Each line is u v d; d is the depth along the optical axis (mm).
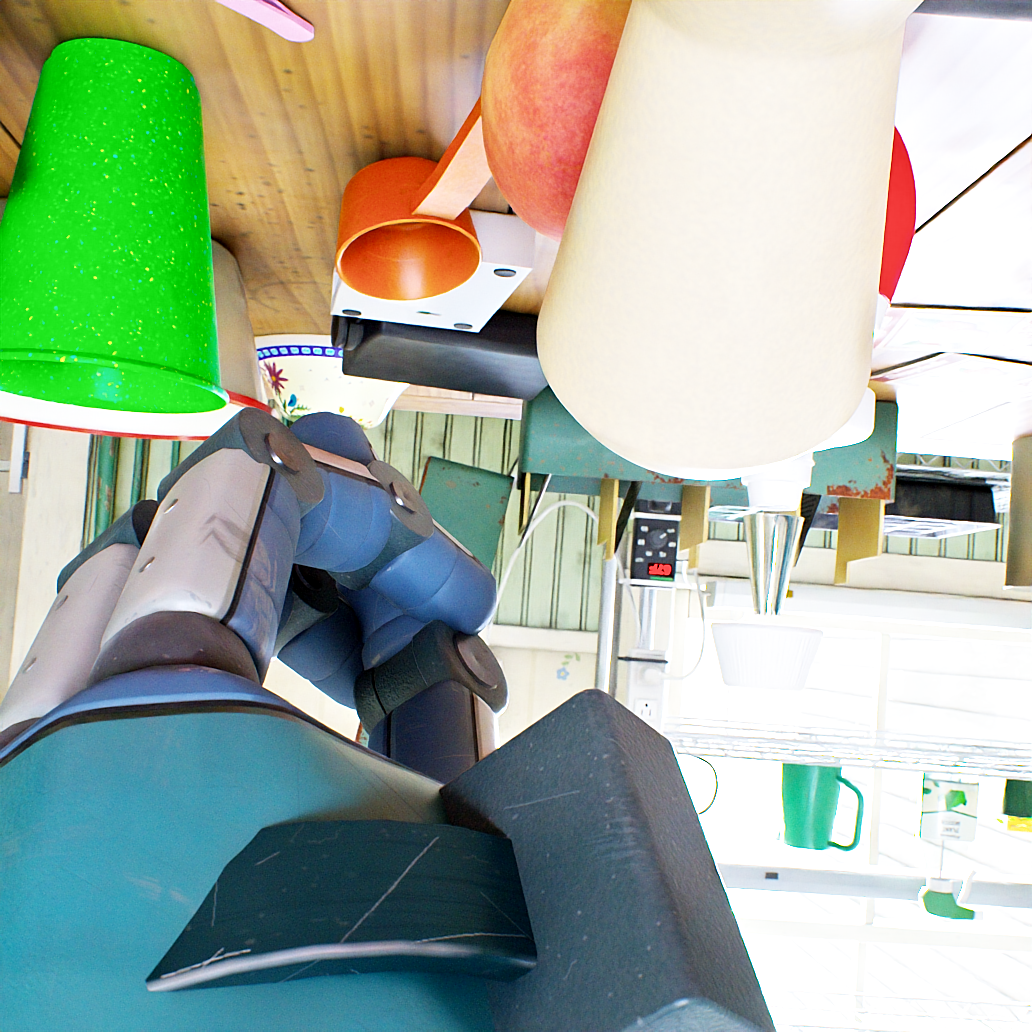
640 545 1867
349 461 173
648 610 1900
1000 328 635
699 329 238
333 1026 93
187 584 122
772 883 2076
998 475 1951
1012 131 410
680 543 925
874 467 834
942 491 2047
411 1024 95
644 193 228
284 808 103
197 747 104
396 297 500
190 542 129
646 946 94
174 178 394
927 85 383
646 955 94
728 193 220
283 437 157
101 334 373
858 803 2040
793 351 242
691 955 93
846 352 251
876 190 231
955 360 708
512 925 101
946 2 323
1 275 383
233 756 104
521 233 526
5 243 386
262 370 818
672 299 237
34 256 377
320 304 699
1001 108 394
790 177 218
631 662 1858
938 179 455
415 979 97
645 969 93
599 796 104
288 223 561
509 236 525
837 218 226
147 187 387
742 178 218
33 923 94
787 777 2094
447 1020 96
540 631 2393
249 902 96
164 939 95
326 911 96
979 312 612
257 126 453
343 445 202
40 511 2361
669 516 1870
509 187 314
